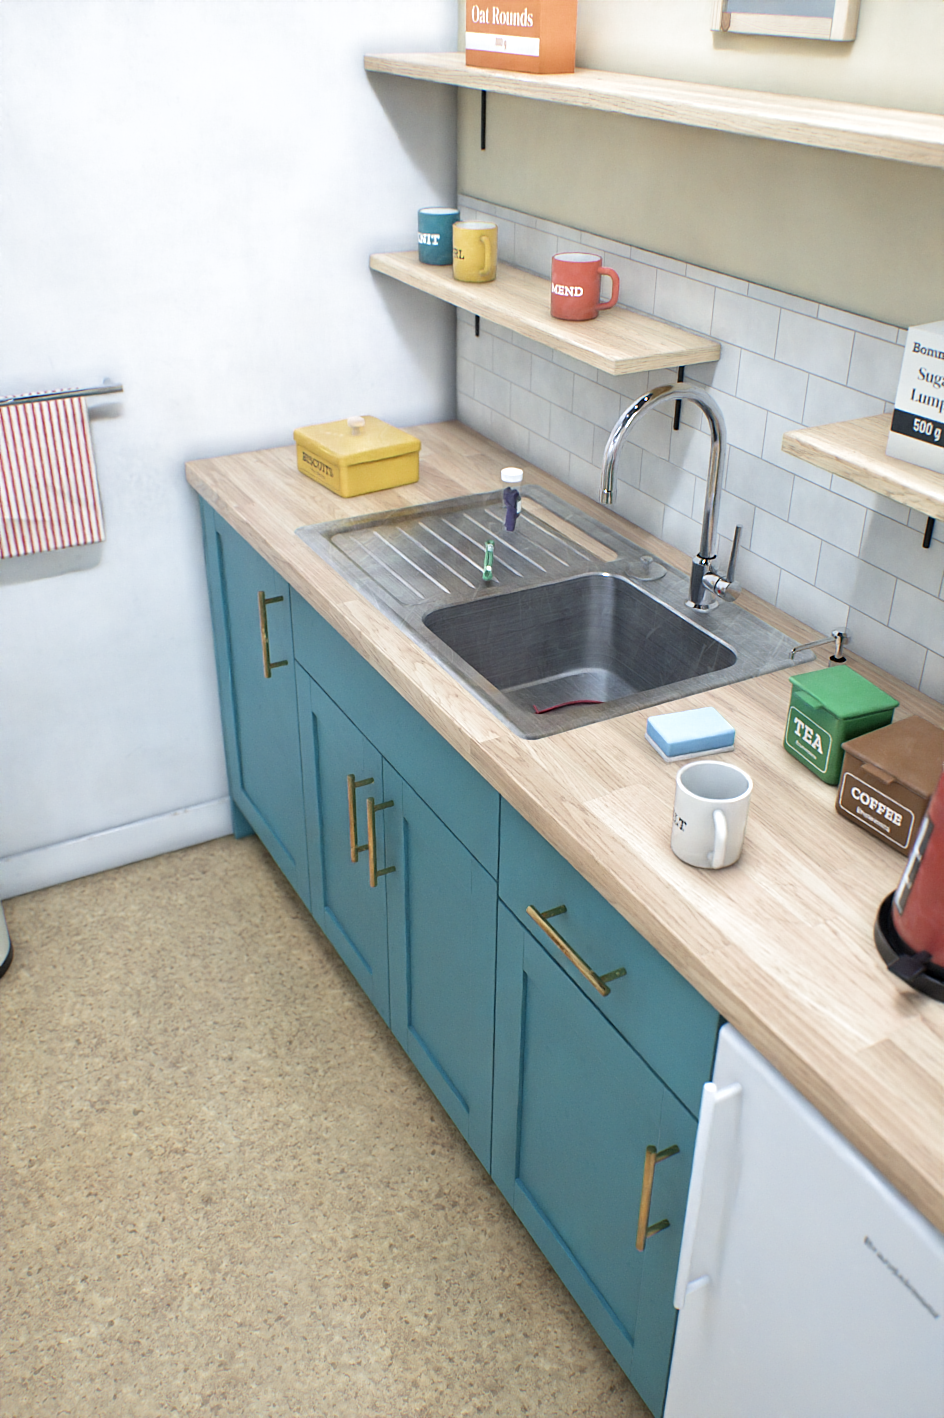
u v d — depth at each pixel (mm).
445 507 2331
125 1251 2031
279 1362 1874
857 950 1301
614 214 2133
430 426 2741
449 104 2481
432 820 1882
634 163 2055
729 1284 1396
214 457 2554
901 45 1553
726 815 1375
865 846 1455
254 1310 1945
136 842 2879
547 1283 1992
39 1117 2263
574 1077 1679
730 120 1548
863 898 1374
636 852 1439
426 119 2472
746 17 1736
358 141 2428
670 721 1626
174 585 2656
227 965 2609
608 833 1470
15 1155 2190
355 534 2233
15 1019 2470
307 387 2602
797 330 1810
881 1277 1149
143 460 2503
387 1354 1887
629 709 1707
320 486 2422
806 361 1809
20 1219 2080
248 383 2537
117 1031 2446
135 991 2541
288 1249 2038
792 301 1806
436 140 2501
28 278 2253
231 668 2684
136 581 2610
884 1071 1159
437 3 2384
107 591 2589
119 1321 1927
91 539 2469
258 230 2411
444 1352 1891
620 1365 1751
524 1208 1927
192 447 2540
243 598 2493
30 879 2788
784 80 1732
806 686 1561
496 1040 1866
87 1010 2493
